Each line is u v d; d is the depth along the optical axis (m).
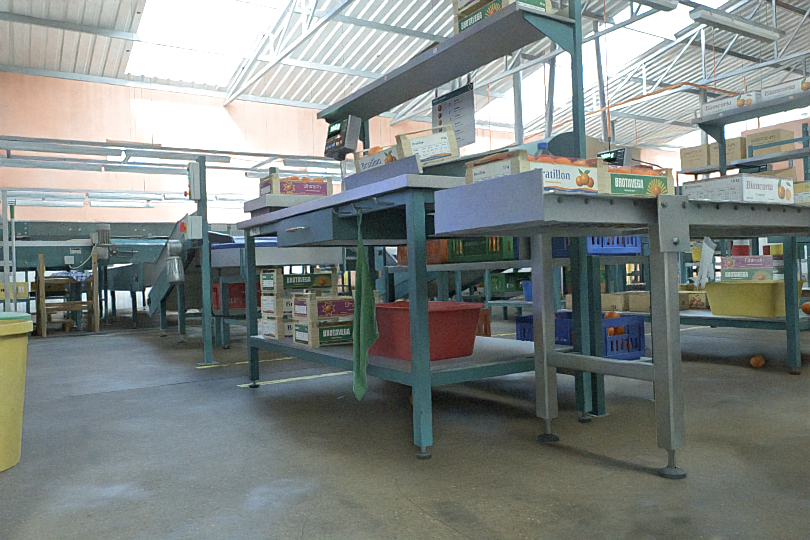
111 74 12.467
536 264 1.906
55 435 2.194
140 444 2.031
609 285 6.652
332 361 2.238
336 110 3.120
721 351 3.674
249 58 12.350
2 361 1.774
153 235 8.050
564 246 2.360
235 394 2.847
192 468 1.752
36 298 6.603
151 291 6.282
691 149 8.454
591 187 1.581
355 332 1.937
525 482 1.541
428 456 1.761
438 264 3.085
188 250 5.352
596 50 12.806
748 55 15.719
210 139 13.861
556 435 1.909
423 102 15.761
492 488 1.507
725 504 1.359
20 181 11.931
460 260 2.908
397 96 2.911
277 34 11.909
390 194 1.869
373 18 11.820
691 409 2.248
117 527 1.349
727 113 3.503
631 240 2.445
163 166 8.831
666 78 16.389
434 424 2.157
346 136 3.038
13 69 11.677
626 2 12.511
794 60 16.086
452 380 1.822
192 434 2.137
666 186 1.778
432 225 2.379
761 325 2.977
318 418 2.310
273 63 11.344
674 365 1.537
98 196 10.239
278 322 2.743
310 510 1.407
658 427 1.560
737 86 17.600
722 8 13.276
